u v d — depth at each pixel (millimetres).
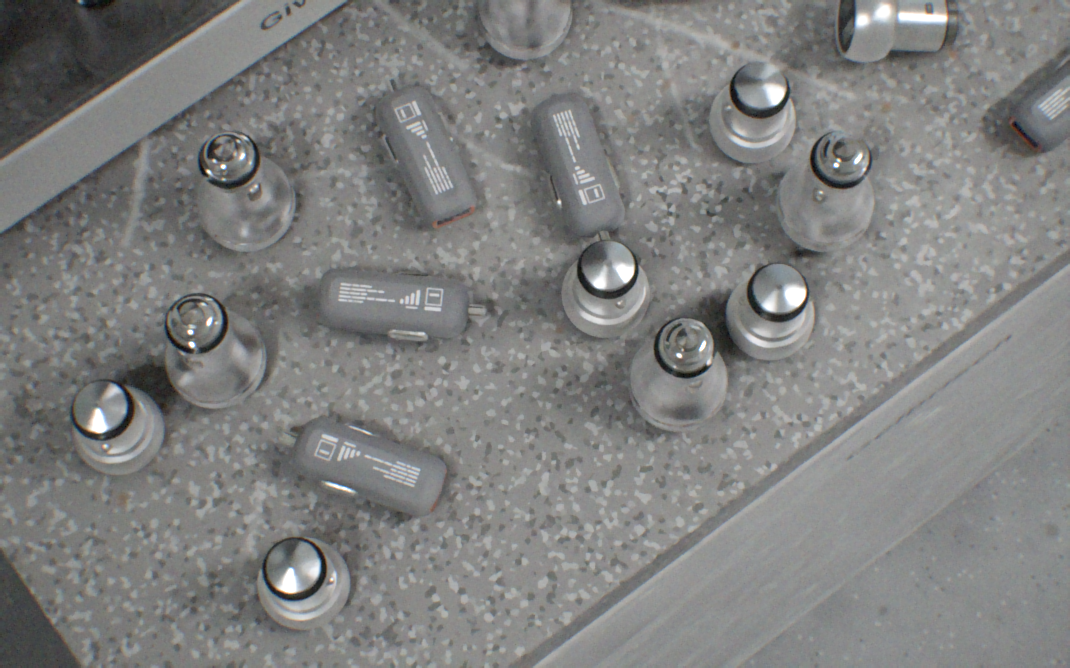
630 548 720
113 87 702
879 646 1619
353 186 757
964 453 1270
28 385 736
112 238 751
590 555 719
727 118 744
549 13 749
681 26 775
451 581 716
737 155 750
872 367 738
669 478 726
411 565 718
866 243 751
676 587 854
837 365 738
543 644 714
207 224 735
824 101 766
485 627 712
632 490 725
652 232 752
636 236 752
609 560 718
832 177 698
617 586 716
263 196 723
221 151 691
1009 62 771
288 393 735
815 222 729
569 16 759
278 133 763
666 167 759
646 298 731
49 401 734
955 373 868
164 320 742
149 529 721
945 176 758
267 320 743
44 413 733
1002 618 1625
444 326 725
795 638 1621
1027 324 892
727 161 760
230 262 749
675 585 846
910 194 756
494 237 751
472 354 739
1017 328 879
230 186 700
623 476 727
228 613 713
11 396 735
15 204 724
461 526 722
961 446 1210
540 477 727
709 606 1018
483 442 730
